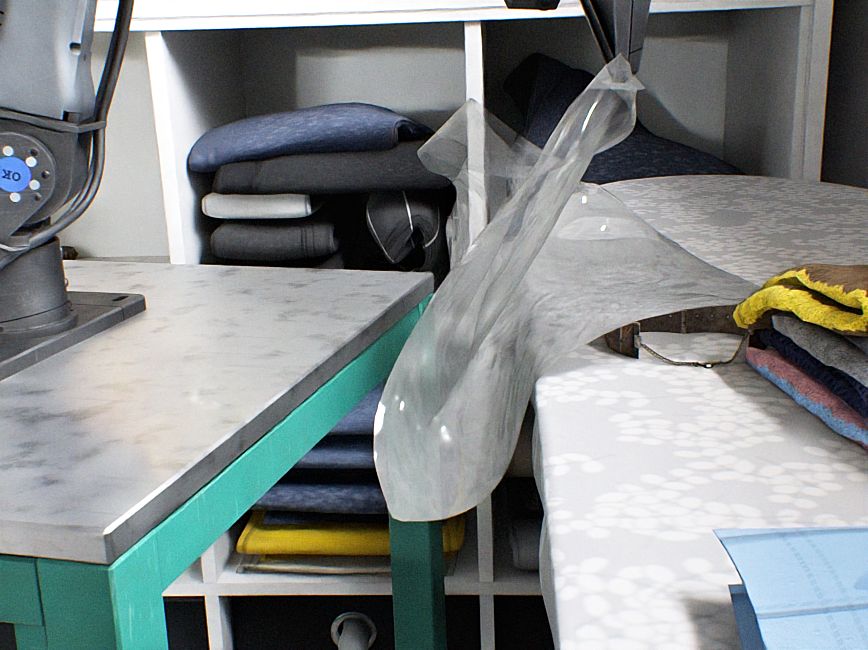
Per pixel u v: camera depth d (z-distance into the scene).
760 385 0.514
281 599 1.432
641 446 0.446
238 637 1.452
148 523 0.470
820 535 0.317
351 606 1.429
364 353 0.724
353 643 1.401
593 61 1.533
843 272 0.478
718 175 1.149
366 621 1.430
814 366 0.482
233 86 1.512
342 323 0.727
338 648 1.413
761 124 1.323
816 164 1.190
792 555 0.307
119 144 1.607
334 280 0.848
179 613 1.429
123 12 0.692
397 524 0.896
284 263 1.328
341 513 1.405
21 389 0.617
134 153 1.610
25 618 0.467
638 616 0.322
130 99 1.588
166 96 1.219
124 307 0.752
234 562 1.437
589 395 0.507
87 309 0.746
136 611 0.465
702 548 0.361
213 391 0.601
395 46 1.544
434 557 0.905
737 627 0.303
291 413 0.616
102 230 1.645
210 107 1.392
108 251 1.654
